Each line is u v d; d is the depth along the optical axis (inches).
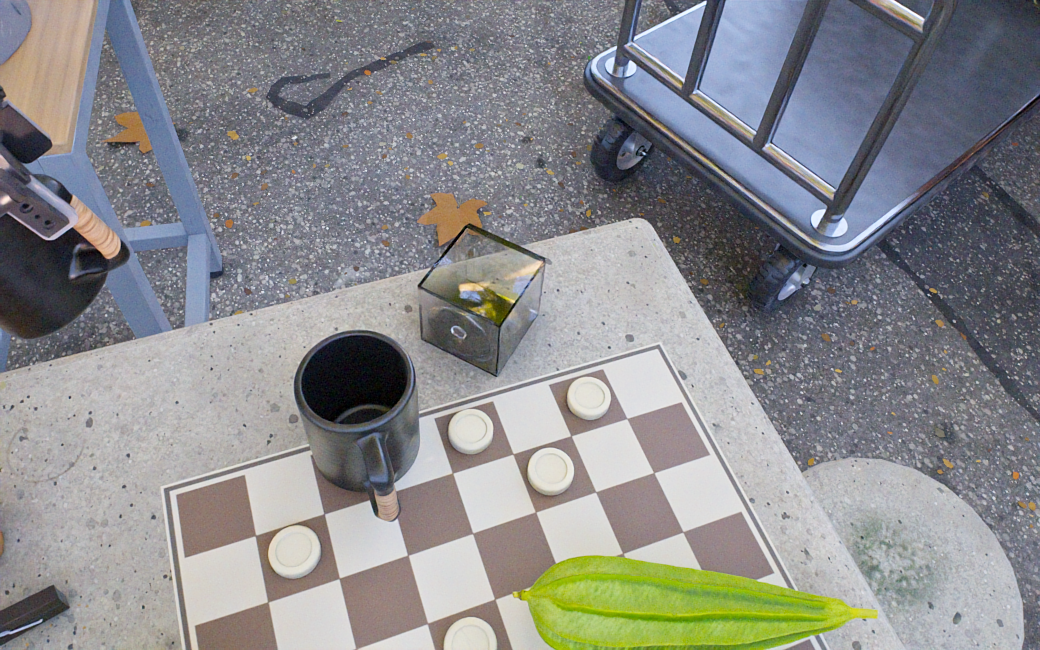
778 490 25.08
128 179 70.06
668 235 70.11
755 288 61.50
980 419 61.09
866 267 69.32
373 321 27.84
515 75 81.52
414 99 78.46
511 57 83.16
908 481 38.57
